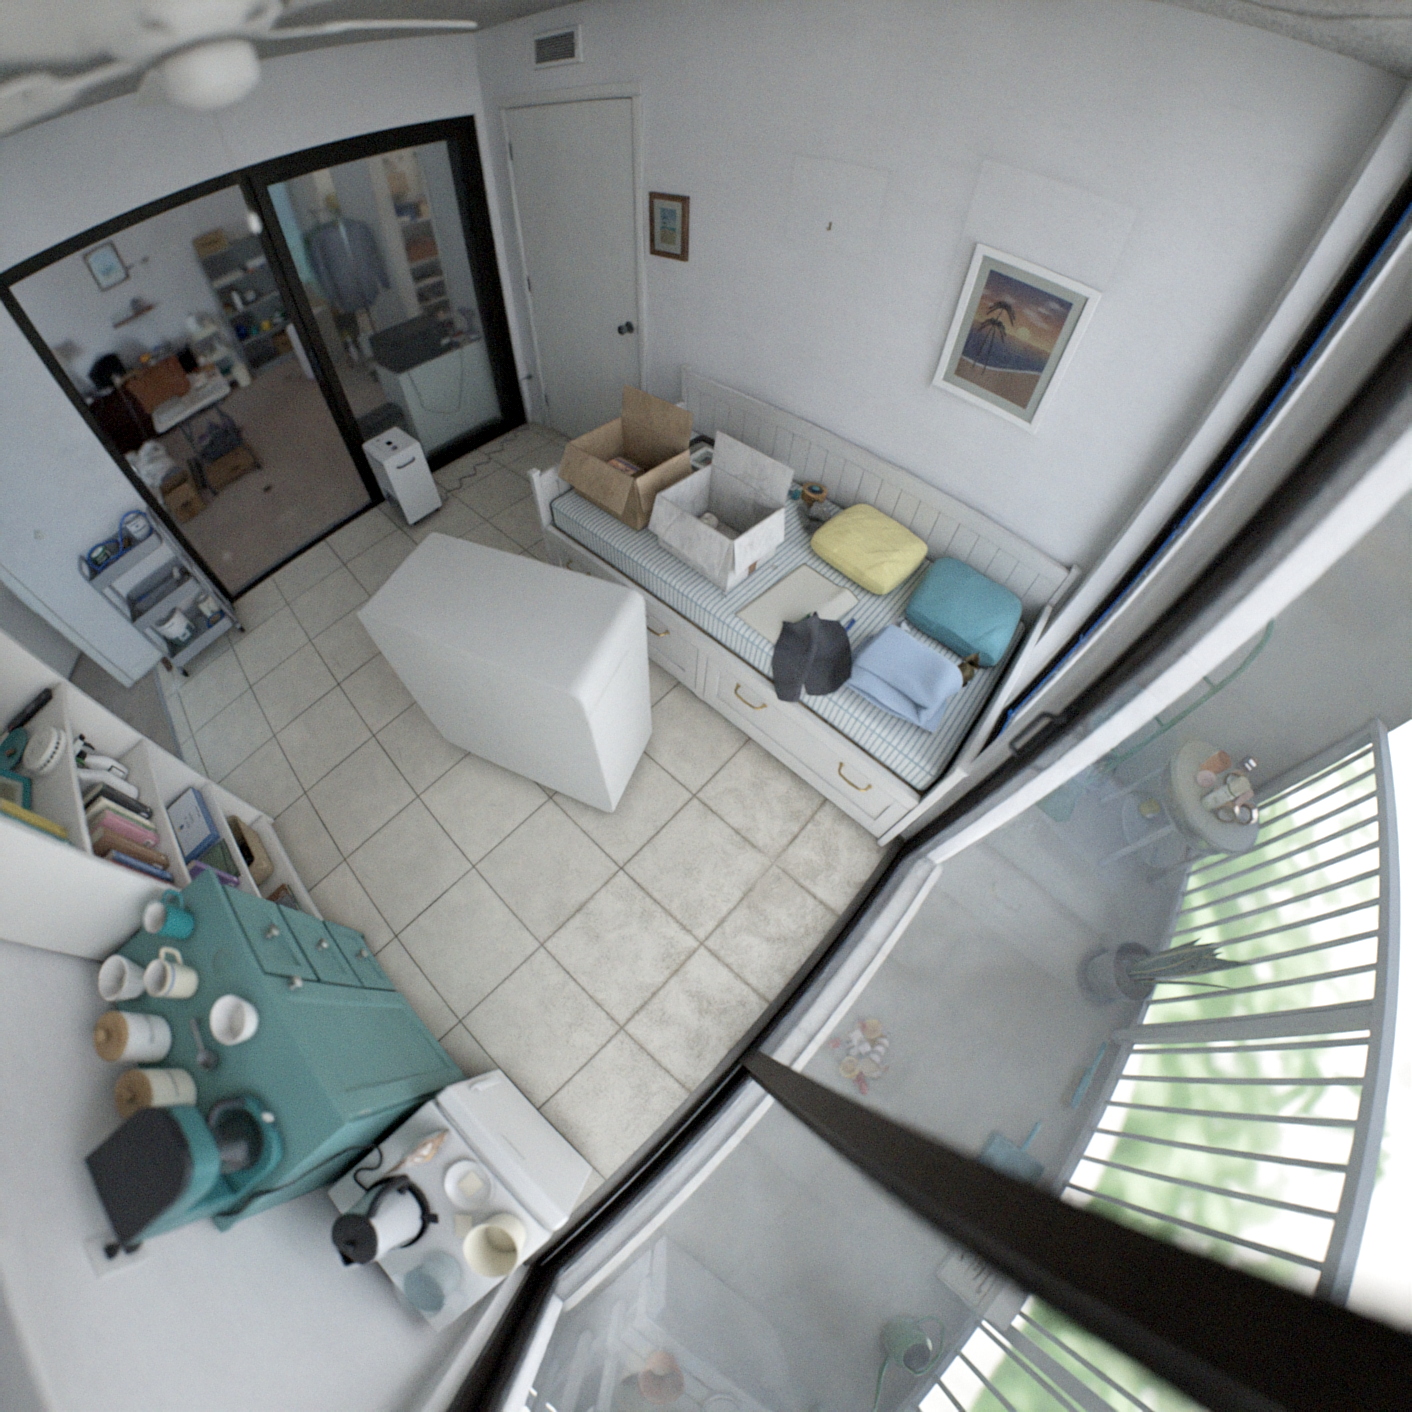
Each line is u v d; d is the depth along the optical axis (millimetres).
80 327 2973
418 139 1797
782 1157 1383
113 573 1728
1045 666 1830
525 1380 731
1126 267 957
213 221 3333
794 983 1722
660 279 2070
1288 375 733
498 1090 1321
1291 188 563
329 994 1136
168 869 1074
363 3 857
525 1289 1013
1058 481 1511
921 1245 1191
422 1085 1159
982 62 812
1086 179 873
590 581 1491
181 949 907
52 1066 565
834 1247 1210
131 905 881
